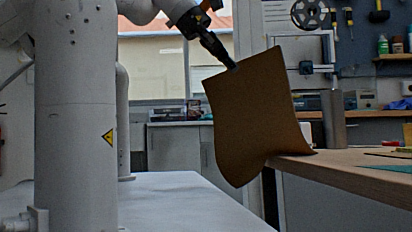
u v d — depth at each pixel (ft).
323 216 7.863
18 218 1.818
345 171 2.167
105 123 1.831
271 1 10.184
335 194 7.904
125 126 4.249
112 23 1.881
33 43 2.225
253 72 3.613
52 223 1.742
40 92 1.836
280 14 10.146
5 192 3.684
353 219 7.854
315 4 9.136
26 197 3.328
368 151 3.730
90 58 1.819
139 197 3.098
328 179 2.373
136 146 14.083
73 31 1.797
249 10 10.169
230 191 13.682
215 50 3.712
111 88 1.886
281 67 3.426
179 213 2.462
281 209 8.109
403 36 9.961
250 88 3.607
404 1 10.050
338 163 2.570
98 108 1.815
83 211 1.741
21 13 2.226
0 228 1.785
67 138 1.767
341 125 4.194
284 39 10.083
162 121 14.107
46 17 1.810
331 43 9.182
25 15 2.215
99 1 1.837
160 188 3.541
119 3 3.700
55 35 1.805
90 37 1.821
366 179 1.961
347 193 7.904
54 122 1.784
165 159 13.813
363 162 2.618
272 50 3.511
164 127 13.927
